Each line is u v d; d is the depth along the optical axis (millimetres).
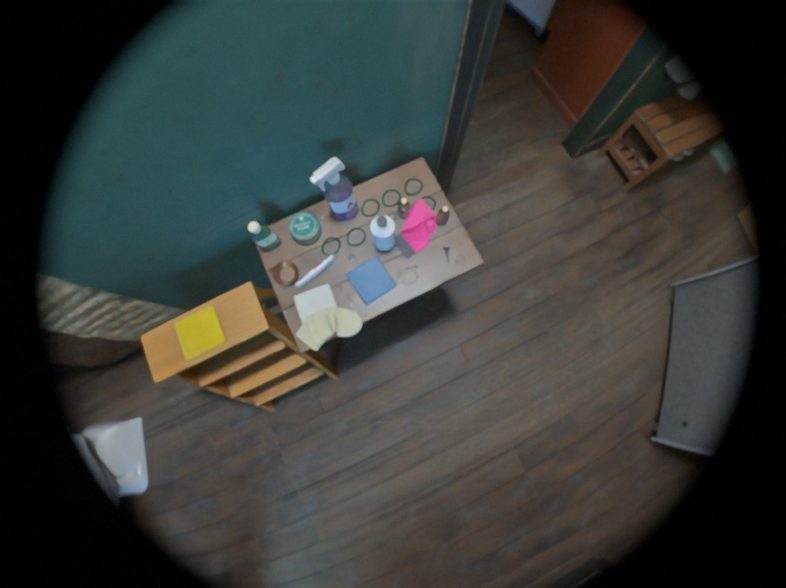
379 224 855
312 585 1407
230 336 962
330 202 911
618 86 1383
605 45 1454
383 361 1670
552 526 1469
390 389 1638
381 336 1700
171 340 959
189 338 955
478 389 1635
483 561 1436
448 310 1729
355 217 1048
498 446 1570
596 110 1582
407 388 1639
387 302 984
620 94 1397
